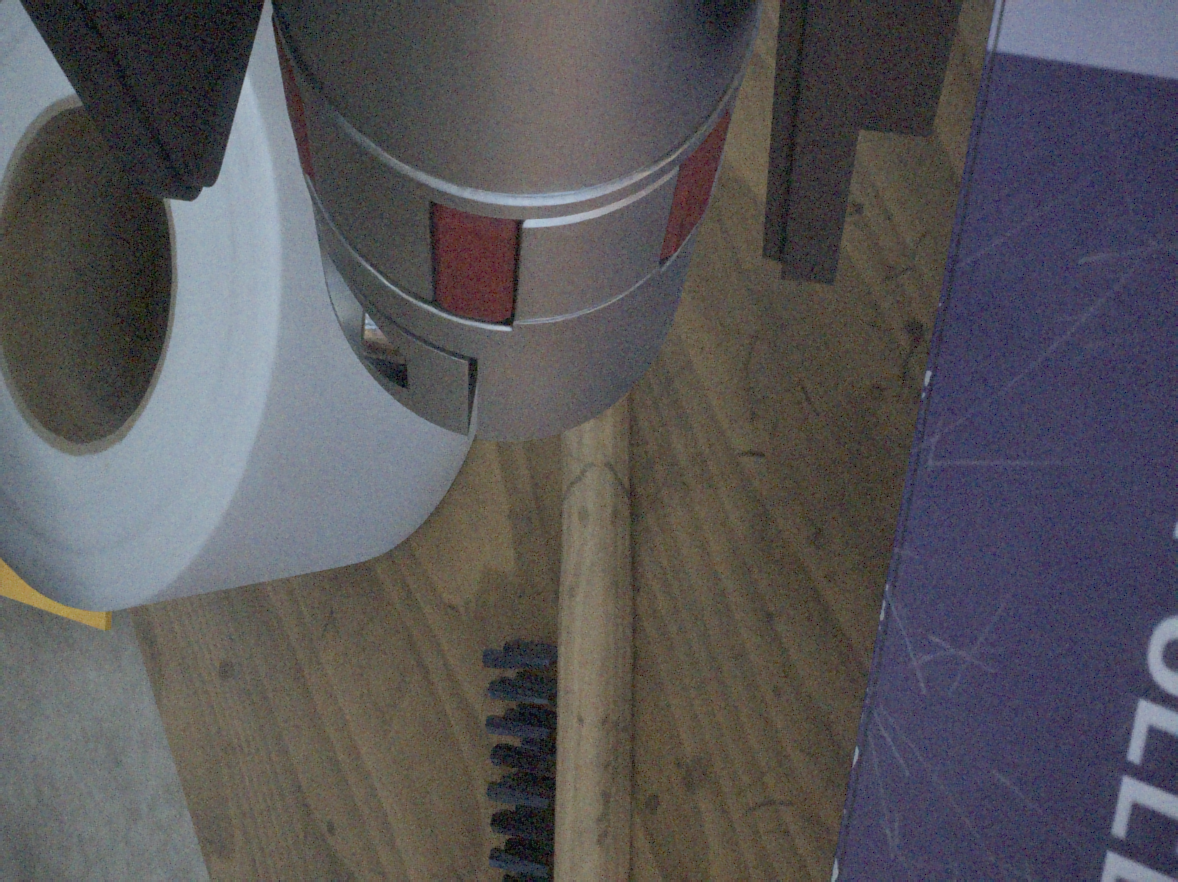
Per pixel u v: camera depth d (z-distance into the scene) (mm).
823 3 89
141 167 124
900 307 351
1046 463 237
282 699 466
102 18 108
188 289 339
